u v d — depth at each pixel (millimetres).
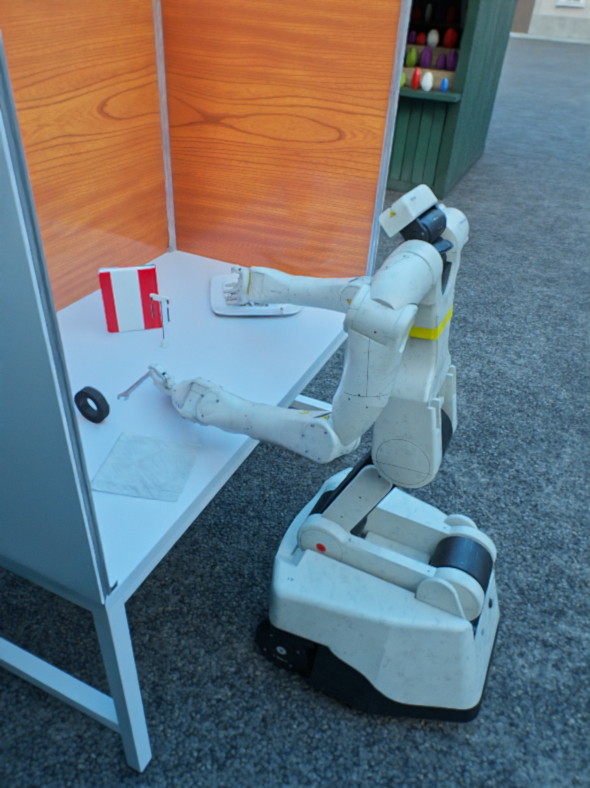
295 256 2190
